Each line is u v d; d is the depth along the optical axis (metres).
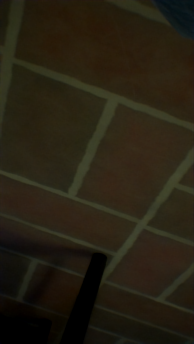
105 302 1.036
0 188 0.795
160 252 0.830
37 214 0.830
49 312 1.153
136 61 0.537
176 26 0.072
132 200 0.735
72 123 0.637
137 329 1.107
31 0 0.509
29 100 0.623
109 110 0.603
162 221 0.759
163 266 0.864
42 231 0.870
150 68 0.540
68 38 0.535
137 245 0.830
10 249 0.952
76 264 0.935
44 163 0.716
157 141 0.625
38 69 0.579
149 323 1.066
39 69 0.579
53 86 0.595
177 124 0.594
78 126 0.639
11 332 1.327
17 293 1.111
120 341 1.188
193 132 0.598
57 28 0.528
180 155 0.635
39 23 0.529
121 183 0.710
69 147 0.675
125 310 1.043
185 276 0.872
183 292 0.920
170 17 0.071
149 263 0.867
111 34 0.518
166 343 1.130
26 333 1.304
